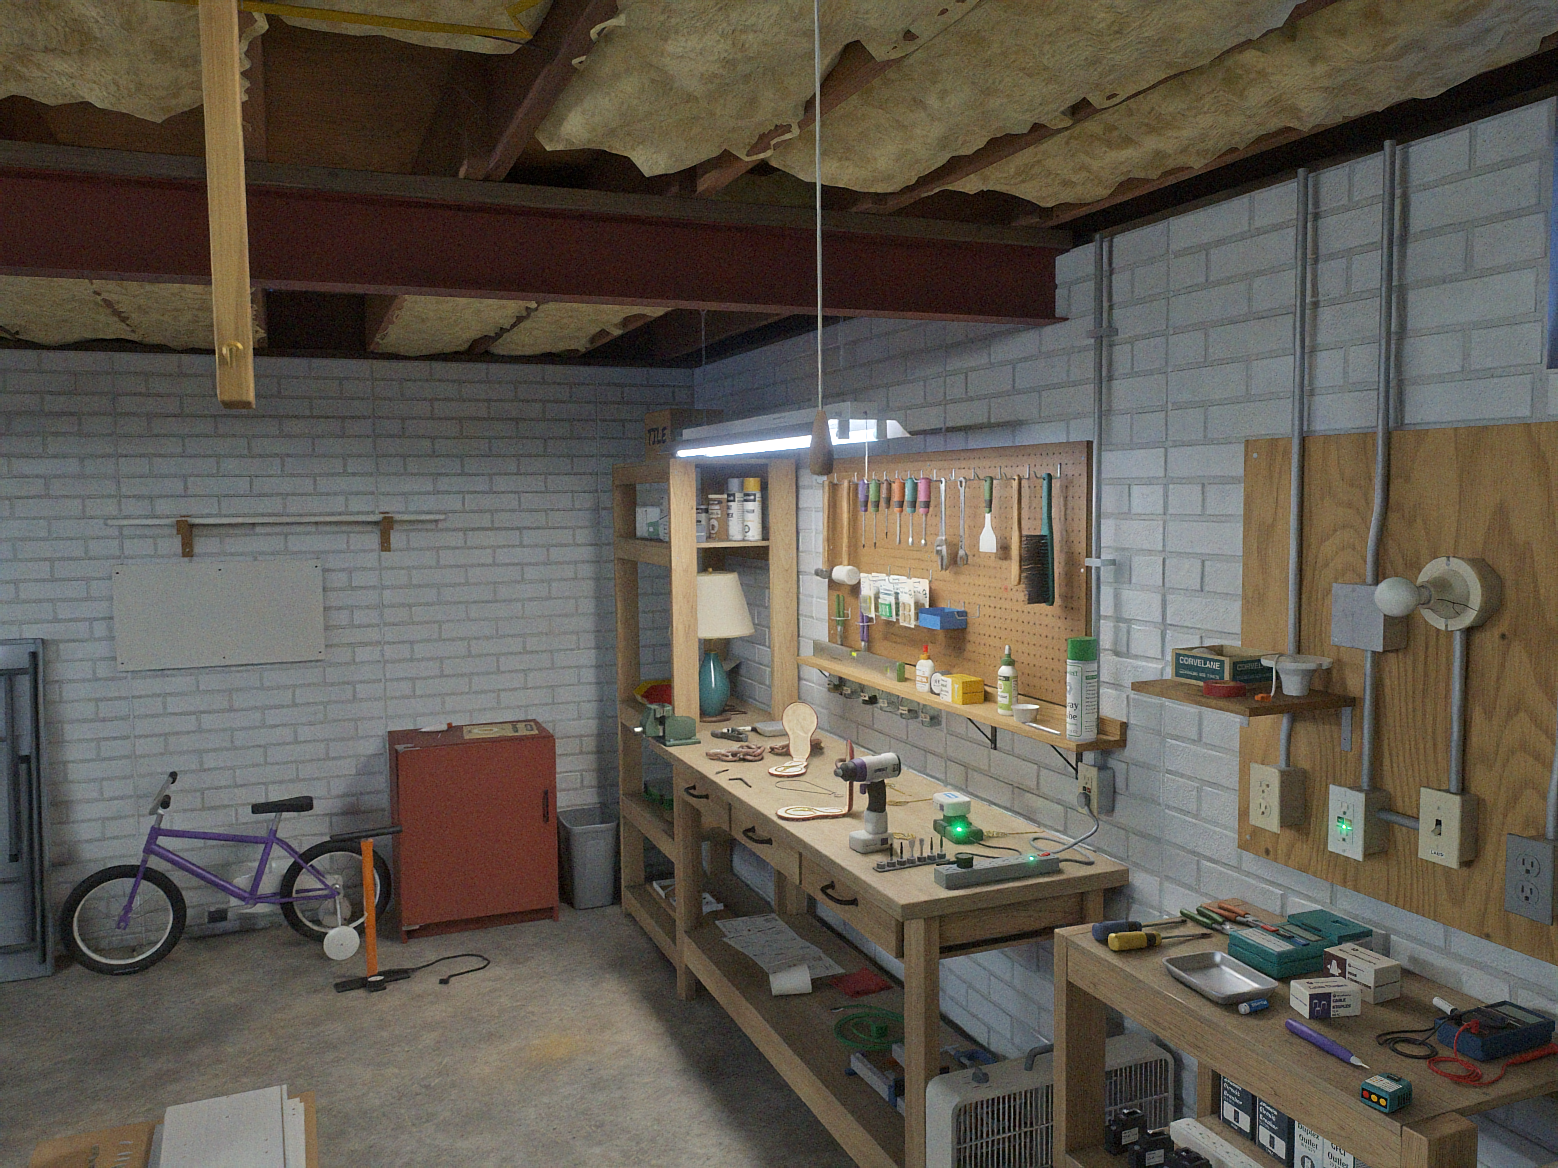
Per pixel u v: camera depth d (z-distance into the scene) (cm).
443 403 496.2
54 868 453.9
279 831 483.2
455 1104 342.3
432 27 150.5
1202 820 245.5
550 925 483.5
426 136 274.4
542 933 474.8
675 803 409.9
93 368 447.9
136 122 265.2
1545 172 173.8
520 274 236.7
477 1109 339.4
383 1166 311.1
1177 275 245.1
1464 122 191.3
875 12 142.6
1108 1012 276.1
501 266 235.2
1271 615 222.5
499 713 513.4
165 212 212.7
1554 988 177.0
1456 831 182.6
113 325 421.8
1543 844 167.9
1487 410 183.2
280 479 474.7
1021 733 280.1
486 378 502.3
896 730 368.2
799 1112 335.7
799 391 426.8
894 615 344.7
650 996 414.2
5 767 436.7
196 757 469.9
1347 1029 177.3
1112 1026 275.0
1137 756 262.9
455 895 469.7
